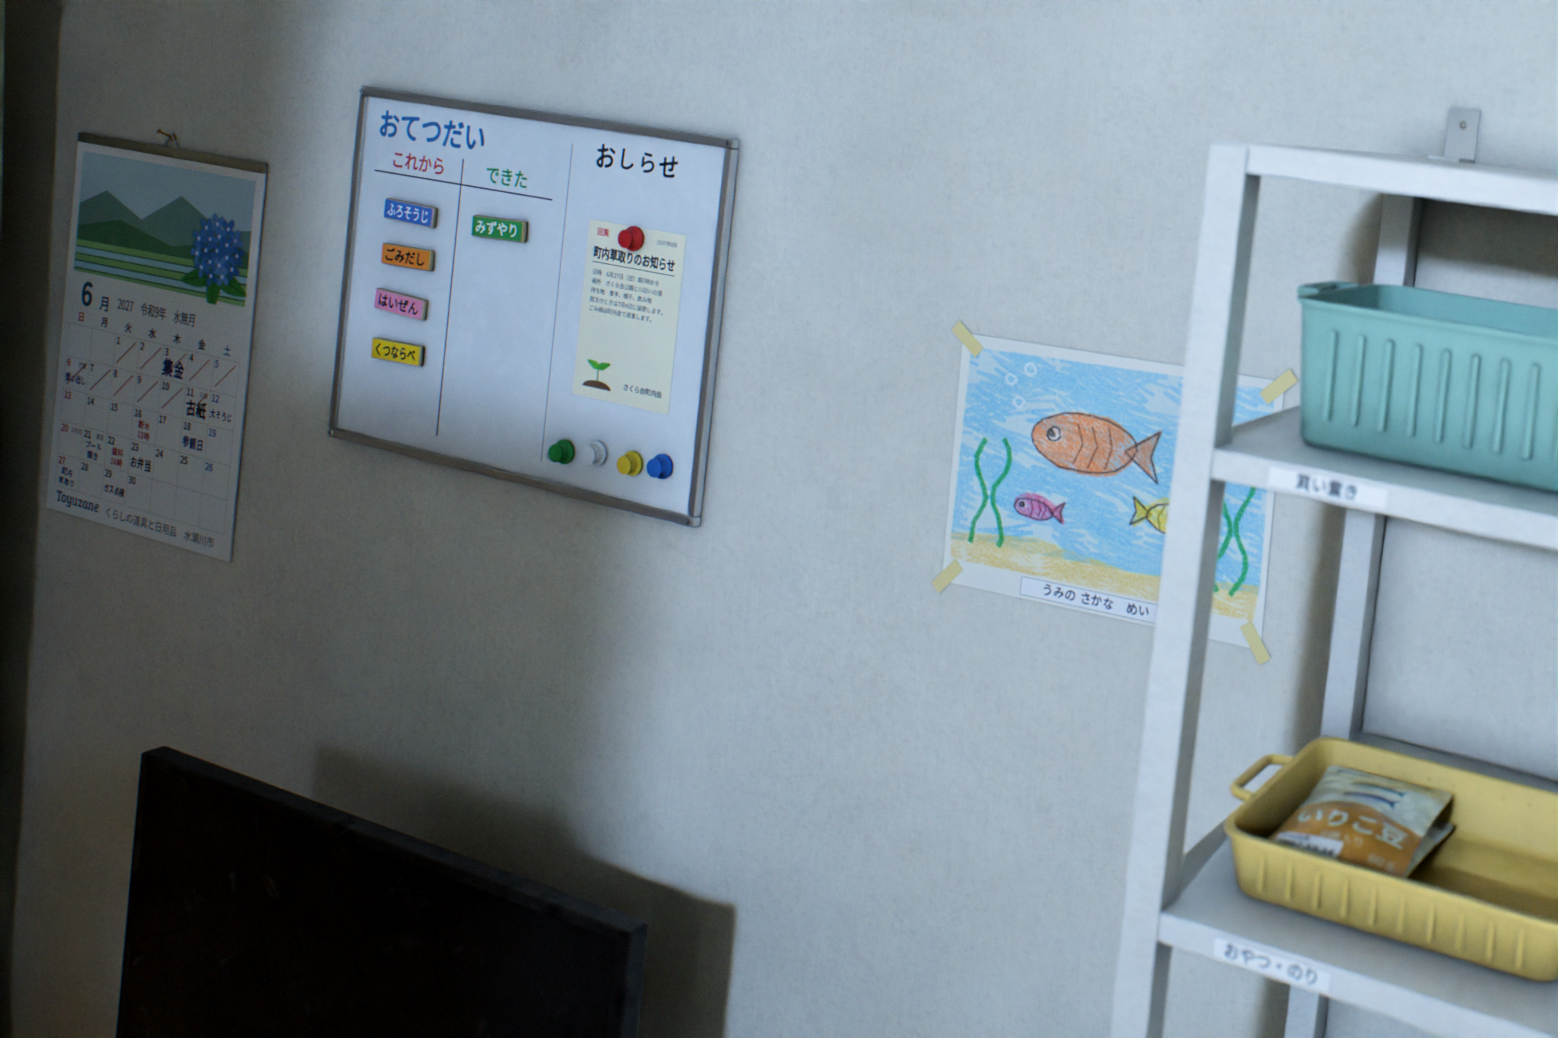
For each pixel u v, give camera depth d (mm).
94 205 2215
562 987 1600
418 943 1669
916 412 1741
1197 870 1226
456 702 1976
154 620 2172
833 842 1777
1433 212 1535
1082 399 1668
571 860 1910
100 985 2206
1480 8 1520
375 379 2017
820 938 1782
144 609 2179
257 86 2107
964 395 1719
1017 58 1699
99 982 2207
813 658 1788
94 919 2211
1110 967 1654
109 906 2201
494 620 1955
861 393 1767
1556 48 1494
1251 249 1161
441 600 1986
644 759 1872
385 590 2020
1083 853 1666
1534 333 1324
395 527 2015
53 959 2241
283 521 2085
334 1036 1711
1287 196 1589
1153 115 1642
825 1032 1779
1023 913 1690
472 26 1974
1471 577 1520
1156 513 1637
